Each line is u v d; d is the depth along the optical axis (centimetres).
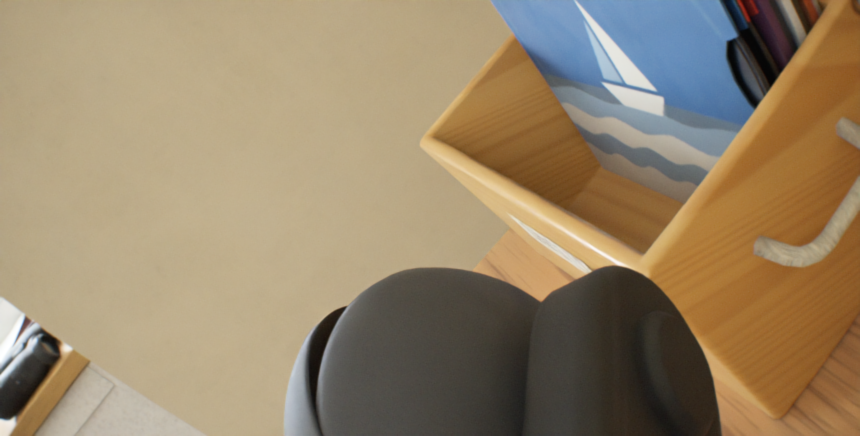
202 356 90.3
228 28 80.5
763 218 22.6
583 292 6.2
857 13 22.0
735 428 26.9
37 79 76.0
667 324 6.3
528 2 34.4
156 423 104.9
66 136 78.6
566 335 6.0
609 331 5.9
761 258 22.9
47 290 82.6
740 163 21.7
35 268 81.5
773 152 22.1
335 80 85.4
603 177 42.6
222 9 79.8
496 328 7.0
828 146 22.8
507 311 7.3
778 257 21.9
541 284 42.1
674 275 21.9
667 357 6.0
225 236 86.9
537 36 36.7
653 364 5.9
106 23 76.6
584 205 42.3
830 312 24.9
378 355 6.6
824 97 22.3
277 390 94.3
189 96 81.4
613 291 6.3
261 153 85.4
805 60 21.8
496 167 41.3
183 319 88.3
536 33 36.5
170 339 88.5
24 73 75.4
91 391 100.0
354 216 90.6
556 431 5.4
